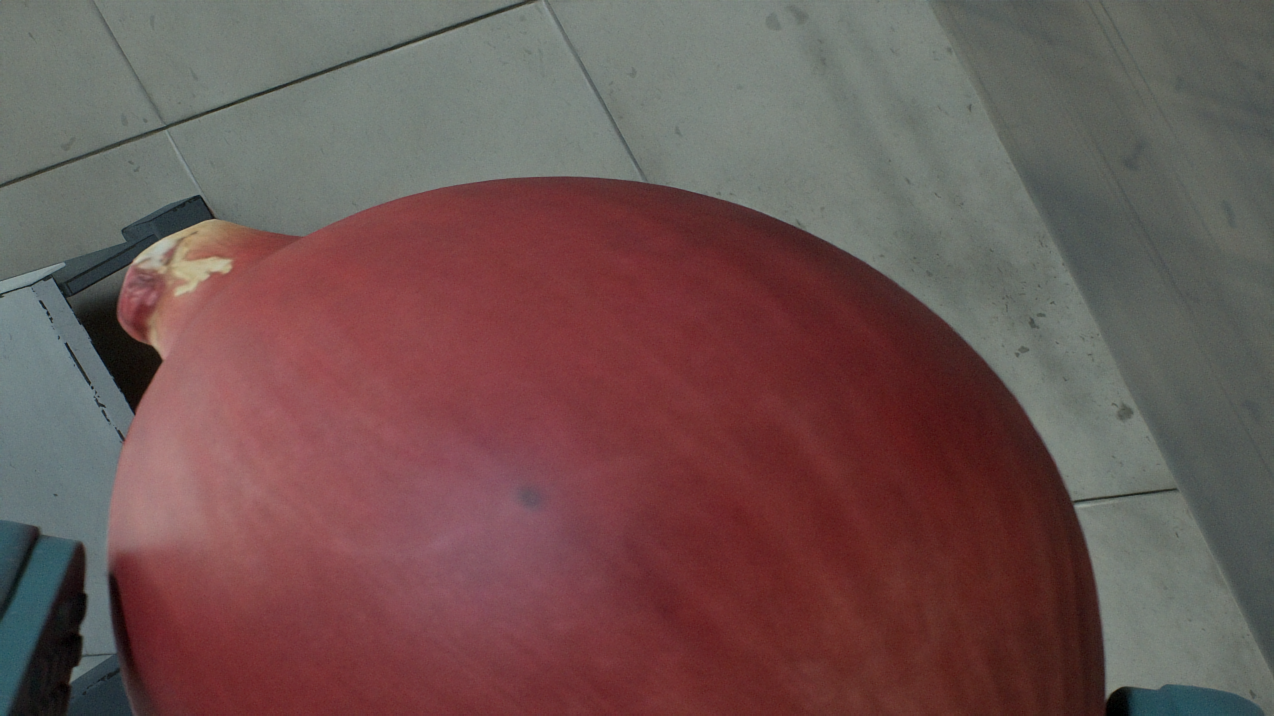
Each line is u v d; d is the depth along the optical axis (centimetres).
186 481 20.3
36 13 201.6
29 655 19.3
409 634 18.8
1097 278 39.4
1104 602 166.7
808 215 165.2
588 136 173.1
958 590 19.5
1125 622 166.5
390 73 181.2
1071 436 161.5
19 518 207.5
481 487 18.9
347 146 187.7
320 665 19.1
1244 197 37.1
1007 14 38.0
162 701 20.3
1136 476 160.0
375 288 20.4
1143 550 162.6
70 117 205.6
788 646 18.8
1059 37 37.6
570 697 18.6
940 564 19.4
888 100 156.9
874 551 19.2
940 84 154.0
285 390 20.0
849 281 20.8
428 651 18.8
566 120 173.5
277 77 188.5
